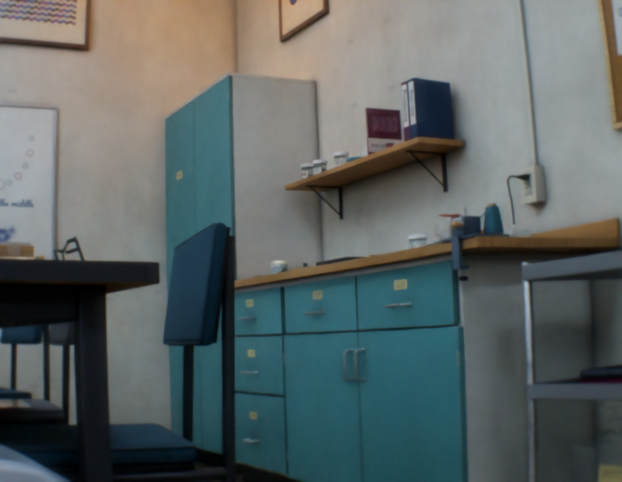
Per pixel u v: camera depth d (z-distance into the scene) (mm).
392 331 2808
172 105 5147
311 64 4521
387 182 3857
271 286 3587
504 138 3182
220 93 4345
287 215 4281
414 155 3440
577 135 2849
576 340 2698
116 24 5075
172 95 5157
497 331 2568
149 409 4794
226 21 5384
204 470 1401
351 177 3963
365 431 2913
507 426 2532
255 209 4215
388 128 3693
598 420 2675
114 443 1401
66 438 1464
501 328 2576
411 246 3136
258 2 5132
